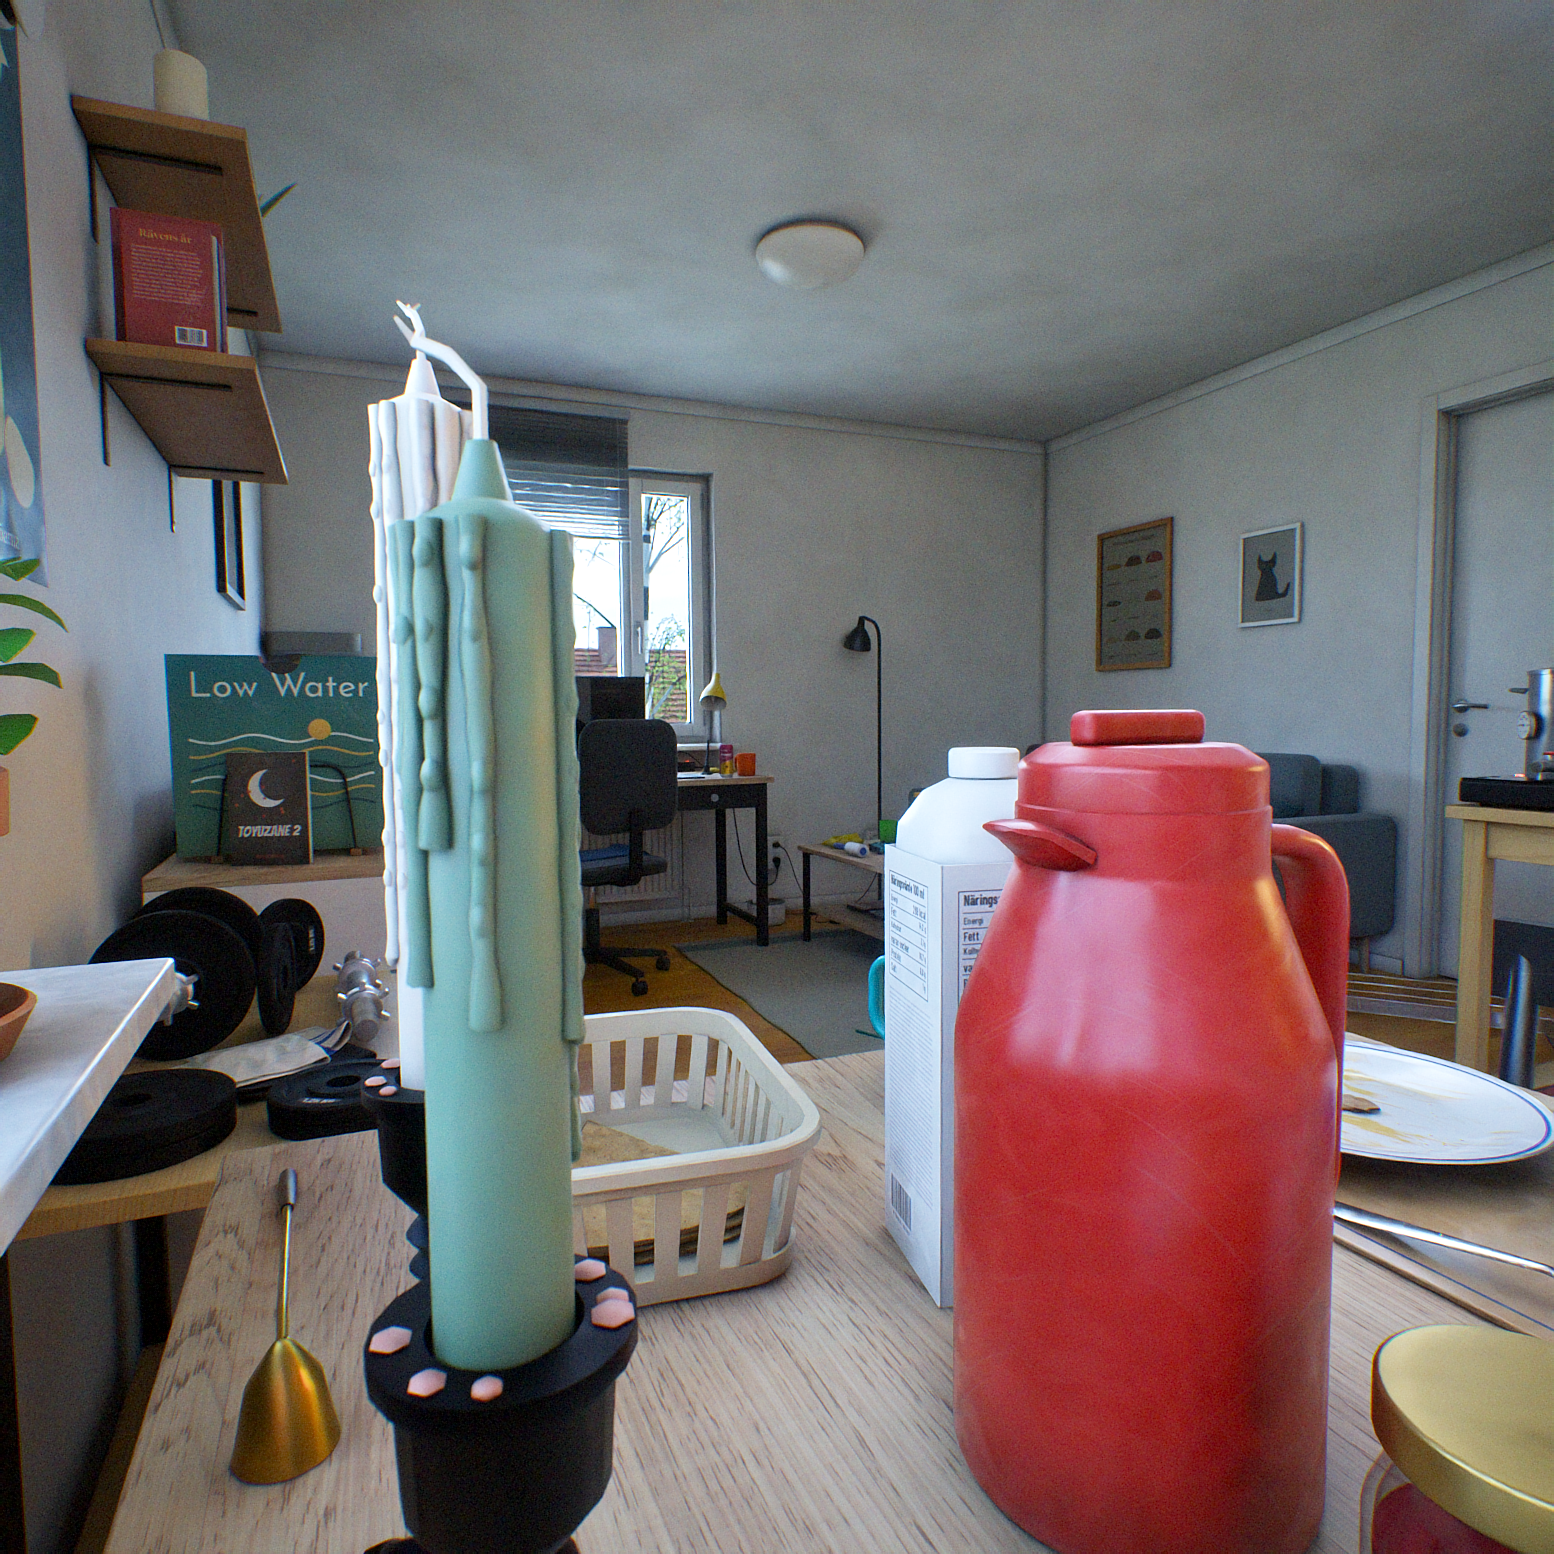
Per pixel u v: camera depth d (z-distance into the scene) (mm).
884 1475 336
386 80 2317
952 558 5333
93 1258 1254
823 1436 354
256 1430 336
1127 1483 288
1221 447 4419
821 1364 393
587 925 3722
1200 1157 278
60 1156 370
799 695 5032
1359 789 3865
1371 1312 424
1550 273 3195
